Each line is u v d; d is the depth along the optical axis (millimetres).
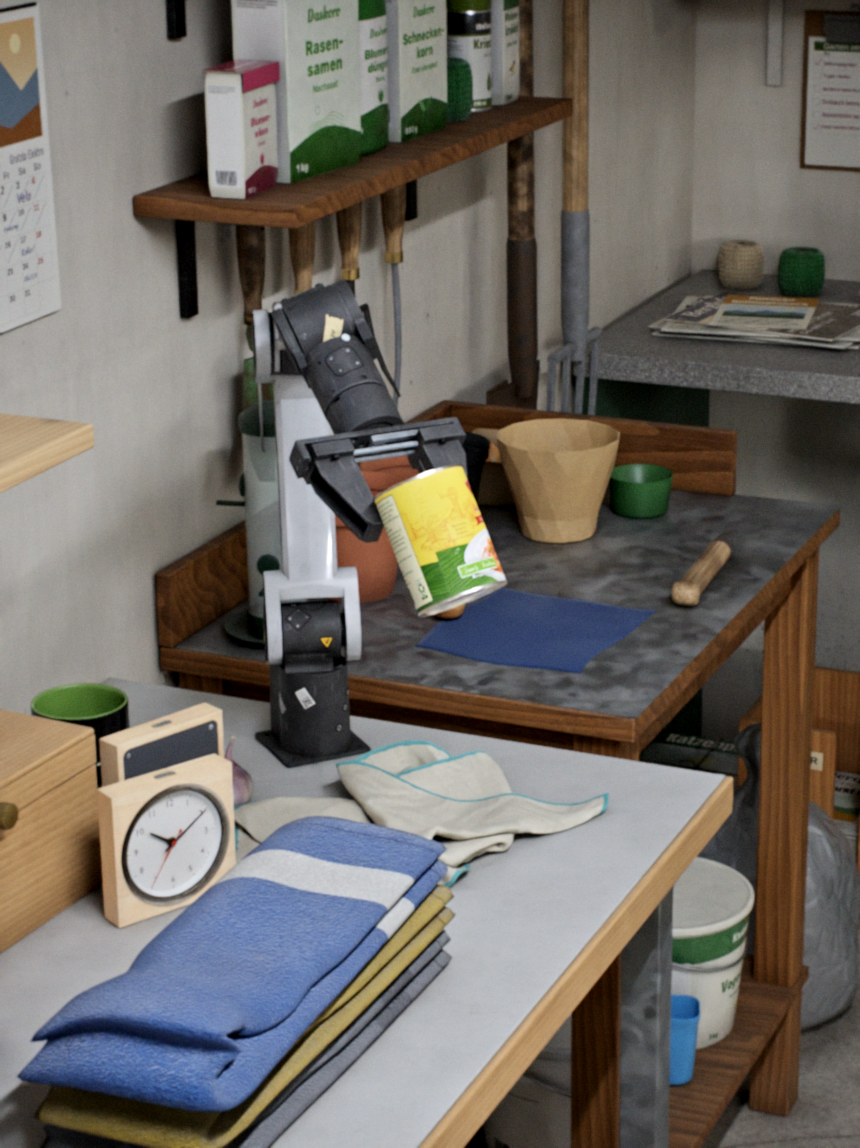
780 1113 3486
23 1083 1922
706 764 4261
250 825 2332
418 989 2035
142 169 2662
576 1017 2752
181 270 2751
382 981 1971
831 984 3654
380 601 2936
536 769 2471
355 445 2104
